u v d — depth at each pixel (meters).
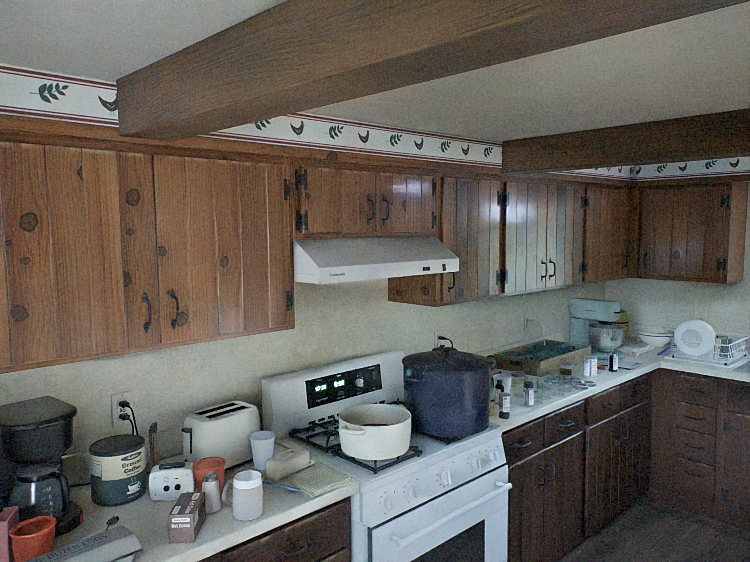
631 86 1.743
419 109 2.044
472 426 2.252
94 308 1.643
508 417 2.539
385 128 2.335
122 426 2.044
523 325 3.726
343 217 2.234
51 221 1.558
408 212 2.475
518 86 1.719
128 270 1.699
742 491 3.349
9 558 1.464
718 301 3.920
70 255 1.593
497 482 2.368
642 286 4.261
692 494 3.537
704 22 1.201
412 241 2.493
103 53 1.377
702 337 3.545
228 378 2.311
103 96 1.613
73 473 1.927
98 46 1.325
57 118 1.541
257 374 2.401
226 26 1.189
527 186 3.074
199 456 1.965
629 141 2.409
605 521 3.260
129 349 1.734
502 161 2.845
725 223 3.584
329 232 2.193
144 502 1.803
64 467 1.907
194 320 1.847
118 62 1.452
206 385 2.249
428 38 0.821
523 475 2.663
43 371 1.866
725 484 3.407
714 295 3.934
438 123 2.330
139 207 1.709
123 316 1.698
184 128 1.494
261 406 2.424
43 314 1.558
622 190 3.817
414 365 2.287
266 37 1.098
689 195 3.697
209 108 1.266
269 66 1.097
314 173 2.128
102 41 1.289
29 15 1.137
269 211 2.008
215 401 2.279
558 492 2.889
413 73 0.961
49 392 1.882
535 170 2.735
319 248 2.132
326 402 2.477
